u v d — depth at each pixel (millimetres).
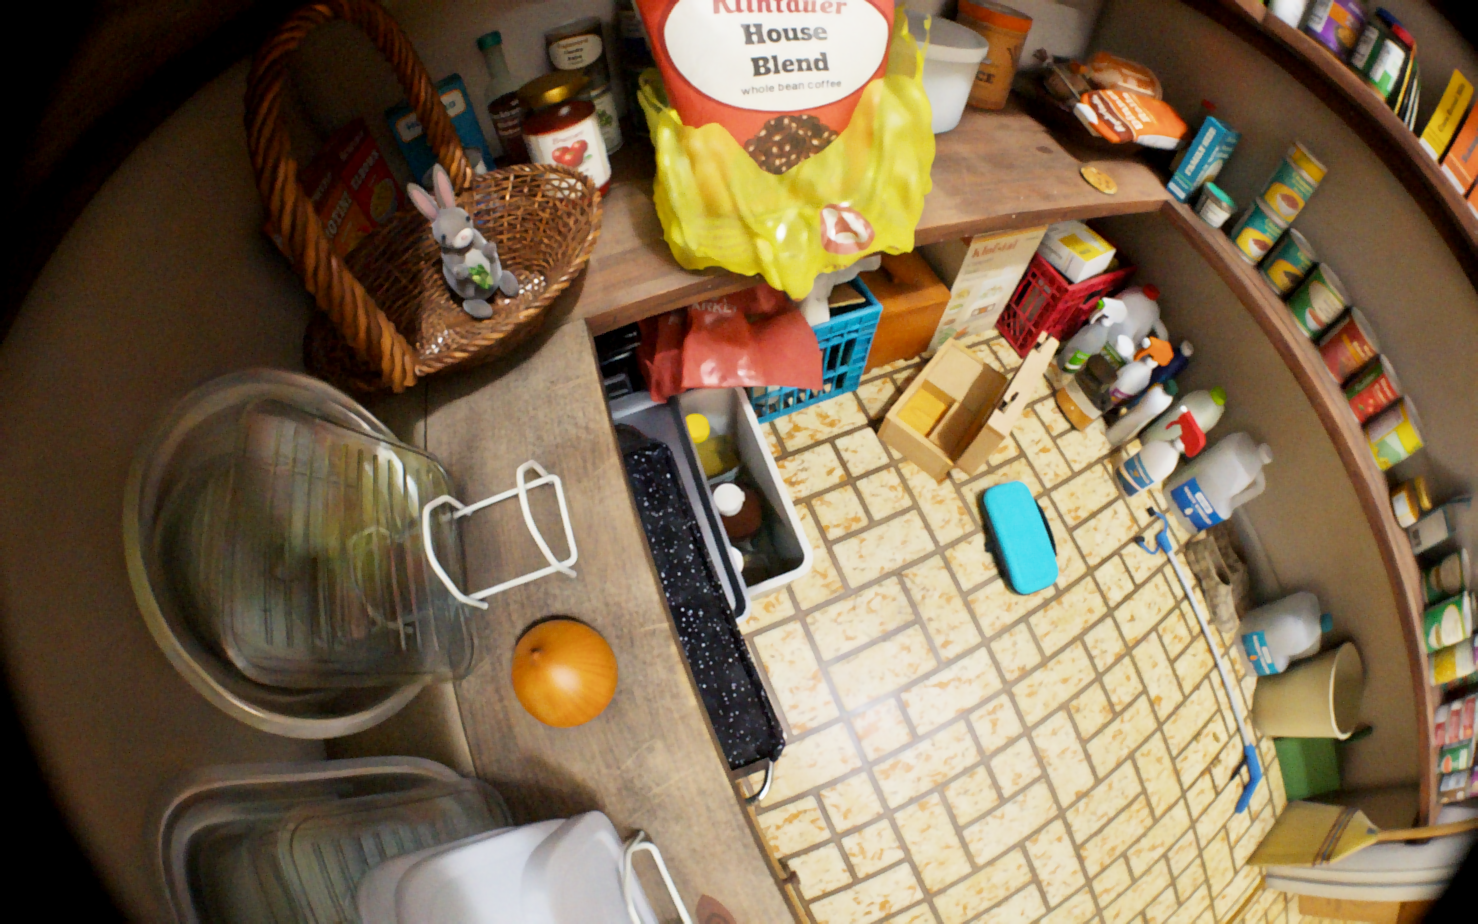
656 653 309
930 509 915
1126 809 601
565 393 408
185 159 160
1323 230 438
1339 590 527
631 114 674
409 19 365
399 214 411
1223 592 751
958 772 678
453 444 381
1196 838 528
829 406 1022
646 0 301
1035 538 837
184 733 103
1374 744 321
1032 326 1016
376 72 400
